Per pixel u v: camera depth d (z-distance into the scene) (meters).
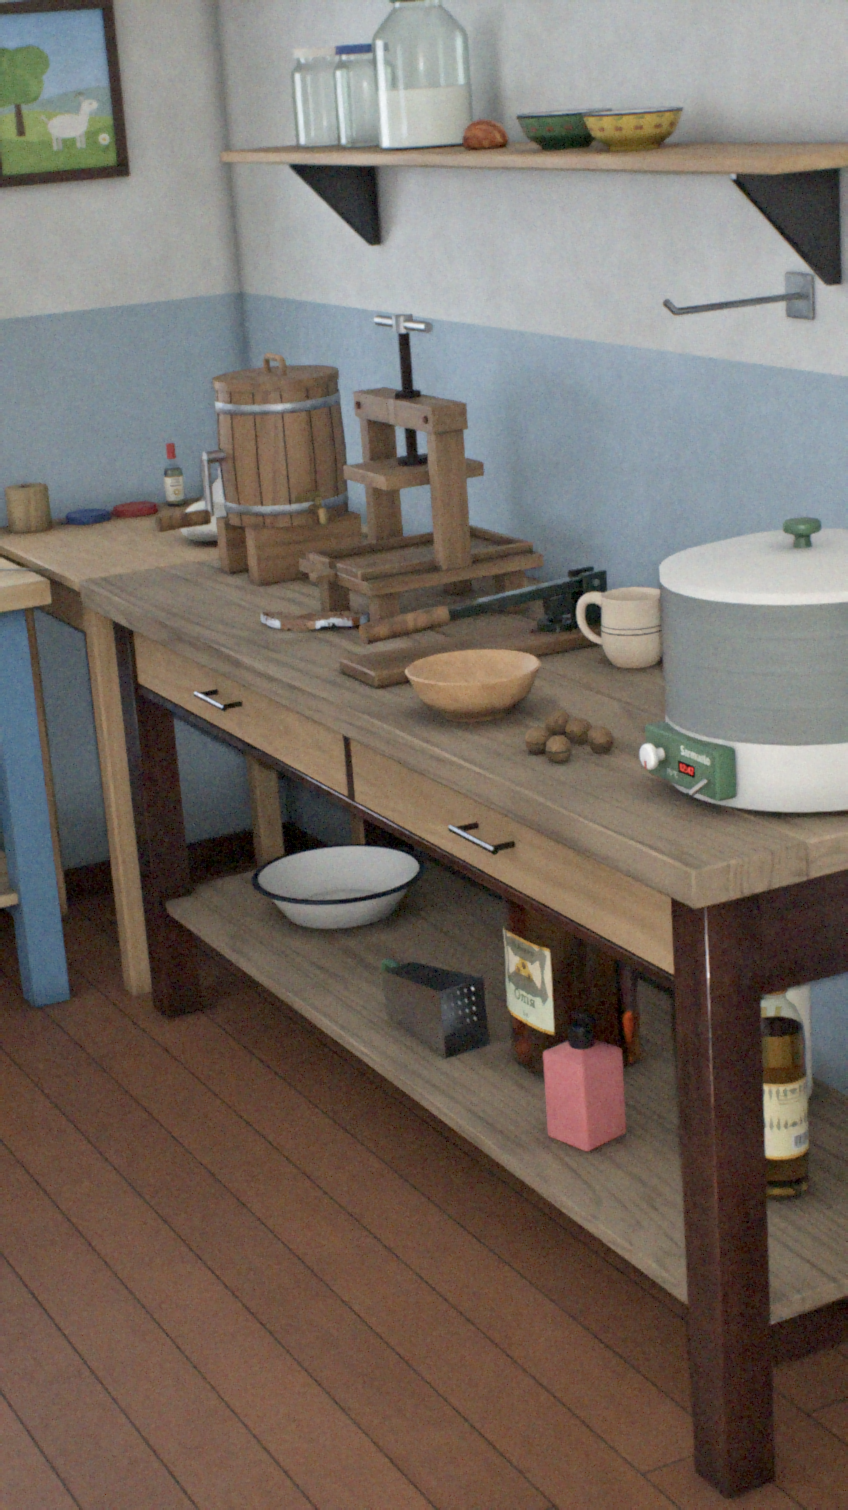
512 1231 3.496
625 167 3.144
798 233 3.091
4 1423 3.091
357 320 4.467
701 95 3.352
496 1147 3.260
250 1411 3.079
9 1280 3.458
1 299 4.708
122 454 4.893
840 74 3.071
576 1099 3.214
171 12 4.738
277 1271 3.429
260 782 5.081
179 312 4.882
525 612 3.753
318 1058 4.147
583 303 3.737
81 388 4.822
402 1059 3.565
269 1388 3.129
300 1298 3.350
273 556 4.078
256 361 4.926
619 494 3.749
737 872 2.576
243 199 4.830
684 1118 2.743
